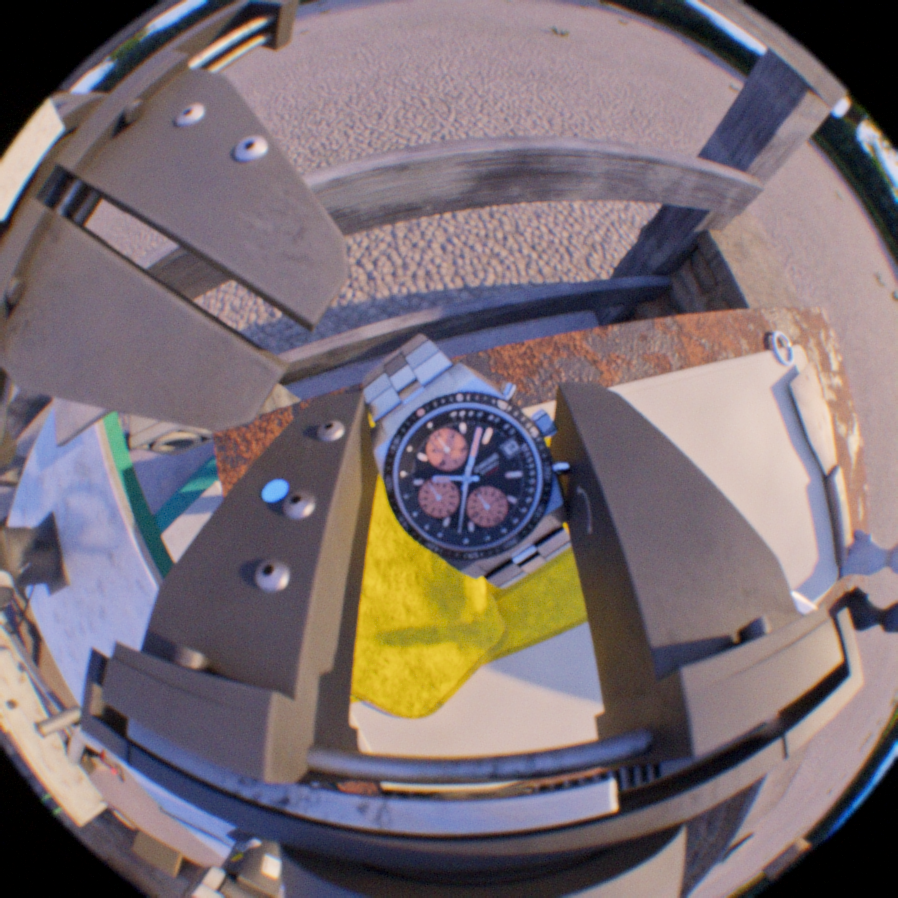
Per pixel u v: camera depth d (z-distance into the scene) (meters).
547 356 0.209
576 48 1.276
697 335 0.214
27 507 0.223
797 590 0.192
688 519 0.057
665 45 1.600
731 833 0.312
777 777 0.324
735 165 0.286
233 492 0.068
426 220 0.993
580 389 0.087
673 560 0.051
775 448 0.205
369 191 0.285
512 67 1.164
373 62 1.163
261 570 0.052
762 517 0.198
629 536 0.056
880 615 0.120
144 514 0.264
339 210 0.299
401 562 0.186
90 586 0.220
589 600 0.069
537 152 0.269
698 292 0.590
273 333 0.943
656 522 0.057
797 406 0.201
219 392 0.052
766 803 0.305
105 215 1.036
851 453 0.209
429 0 1.516
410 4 1.471
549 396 0.206
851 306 1.068
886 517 0.920
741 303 0.455
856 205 1.482
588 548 0.071
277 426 0.201
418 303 0.958
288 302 0.053
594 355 0.210
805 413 0.200
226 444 0.200
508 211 1.004
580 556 0.076
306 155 1.036
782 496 0.201
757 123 0.182
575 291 0.627
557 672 0.186
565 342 0.210
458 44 1.213
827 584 0.192
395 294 0.960
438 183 0.298
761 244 0.469
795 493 0.201
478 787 0.175
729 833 0.322
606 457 0.069
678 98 1.229
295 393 0.917
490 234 0.990
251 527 0.061
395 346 0.678
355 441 0.082
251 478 0.070
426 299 0.960
